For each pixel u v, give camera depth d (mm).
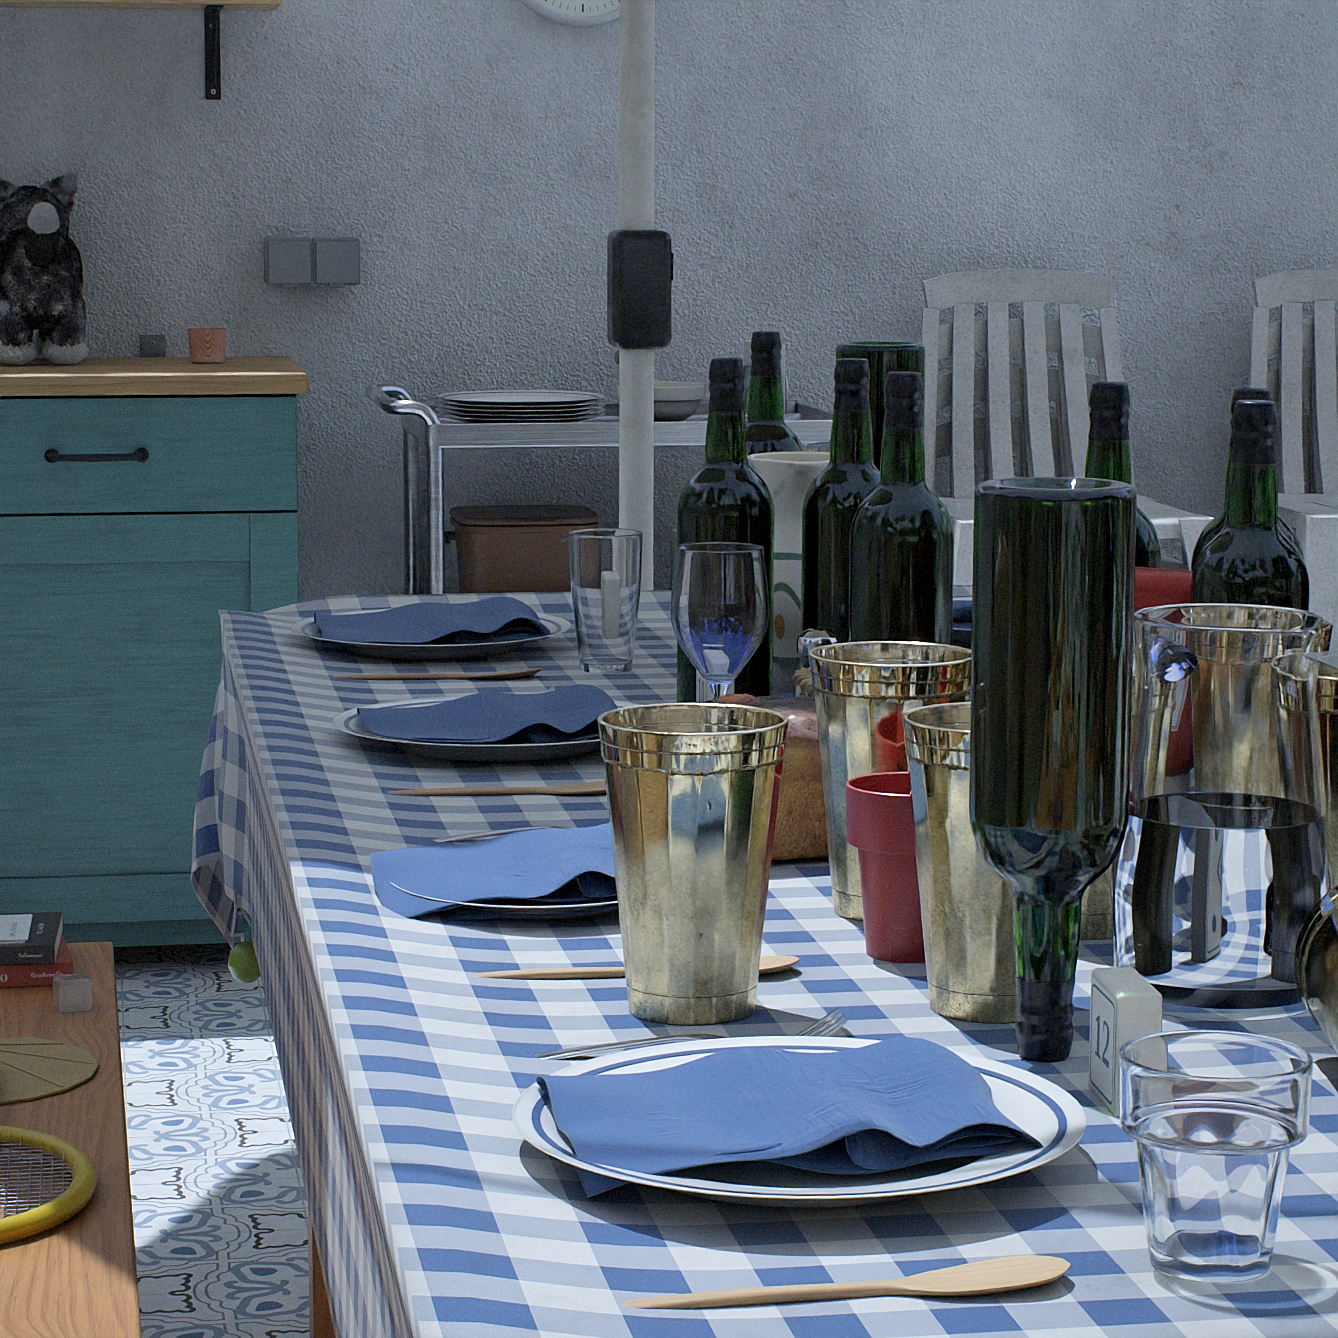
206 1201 3936
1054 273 5429
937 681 1972
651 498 3723
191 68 5242
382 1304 1649
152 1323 3520
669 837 1739
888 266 5473
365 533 5393
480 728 2578
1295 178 5567
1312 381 5521
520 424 4944
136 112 5238
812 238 5446
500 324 5381
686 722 1820
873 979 1866
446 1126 1537
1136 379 5571
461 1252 1349
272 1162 4090
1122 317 5552
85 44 5210
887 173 5451
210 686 4953
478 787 2409
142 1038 4669
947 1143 1494
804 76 5405
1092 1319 1315
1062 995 1688
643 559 3724
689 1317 1311
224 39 5245
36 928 3155
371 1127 1519
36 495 4863
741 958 1764
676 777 1730
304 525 5375
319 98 5282
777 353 3185
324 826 2223
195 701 4952
